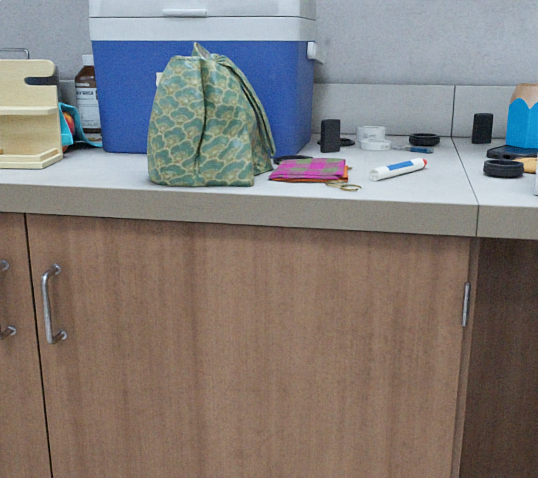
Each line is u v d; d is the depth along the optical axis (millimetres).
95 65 1117
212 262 902
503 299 1410
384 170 926
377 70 1357
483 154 1141
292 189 870
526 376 1446
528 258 1377
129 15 1071
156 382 970
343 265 868
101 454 1024
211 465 991
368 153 1149
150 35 1073
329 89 1364
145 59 1088
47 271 925
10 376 1016
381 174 920
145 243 913
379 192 854
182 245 903
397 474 936
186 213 868
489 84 1324
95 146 1220
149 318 943
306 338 906
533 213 785
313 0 1196
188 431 982
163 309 935
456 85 1324
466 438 1513
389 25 1329
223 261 898
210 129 868
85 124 1383
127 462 1018
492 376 1461
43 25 1464
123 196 878
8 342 1000
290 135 1095
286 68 1056
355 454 940
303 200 834
